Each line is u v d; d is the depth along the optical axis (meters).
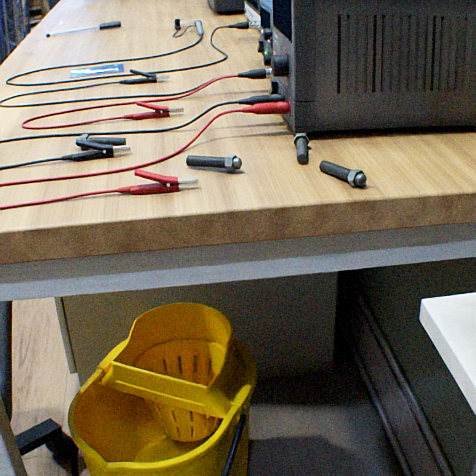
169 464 0.929
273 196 0.525
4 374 0.783
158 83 0.840
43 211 0.516
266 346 1.447
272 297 1.390
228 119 0.697
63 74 0.919
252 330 1.422
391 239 0.571
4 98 0.827
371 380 1.444
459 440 1.005
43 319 1.714
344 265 0.577
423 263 1.126
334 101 0.619
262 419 1.374
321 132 0.641
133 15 1.366
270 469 1.248
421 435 1.142
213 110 0.727
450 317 0.495
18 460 0.658
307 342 1.456
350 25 0.586
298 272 0.574
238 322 1.408
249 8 1.178
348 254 0.572
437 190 0.528
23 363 1.550
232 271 0.565
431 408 1.127
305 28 0.583
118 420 1.186
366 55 0.601
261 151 0.612
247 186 0.543
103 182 0.561
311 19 0.579
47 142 0.660
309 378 1.485
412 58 0.607
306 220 0.520
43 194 0.545
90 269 0.547
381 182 0.544
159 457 1.263
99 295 1.335
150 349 1.187
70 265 0.542
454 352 0.459
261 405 1.413
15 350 1.595
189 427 1.117
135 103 0.763
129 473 0.943
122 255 0.544
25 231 0.493
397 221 0.531
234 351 1.102
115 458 1.187
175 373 1.223
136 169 0.532
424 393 1.160
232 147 0.623
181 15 1.327
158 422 1.143
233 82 0.829
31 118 0.729
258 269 0.567
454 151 0.605
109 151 0.611
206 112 0.662
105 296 1.338
